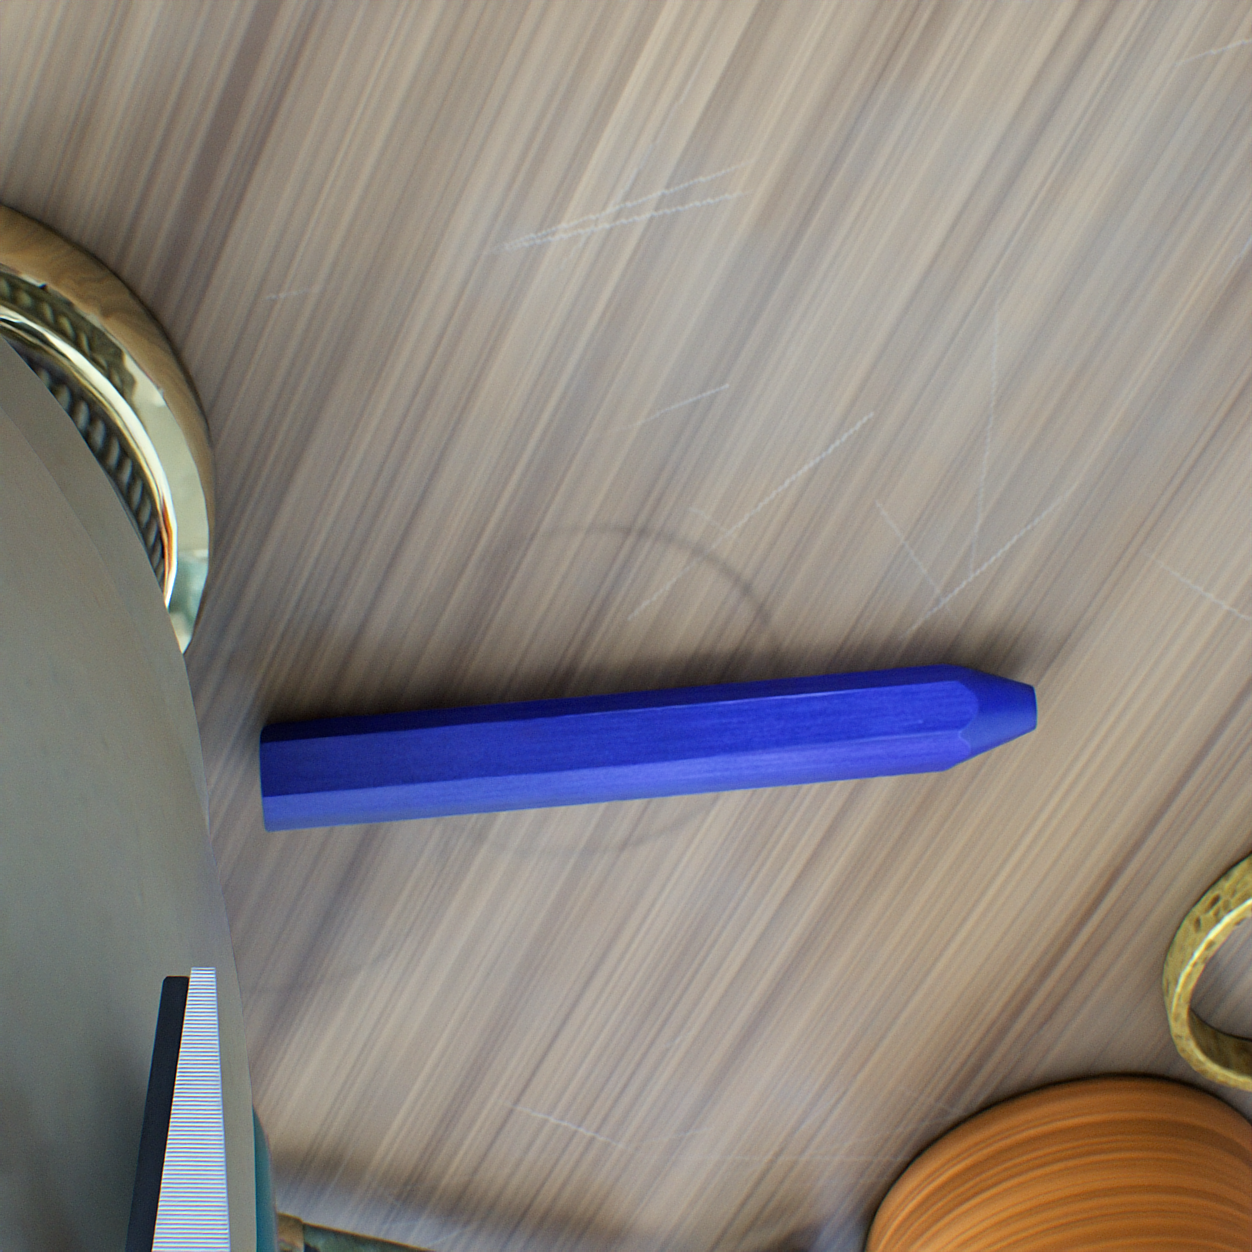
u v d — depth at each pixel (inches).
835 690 18.21
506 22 15.20
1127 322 16.88
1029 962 20.46
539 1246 22.01
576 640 18.06
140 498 16.16
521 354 16.60
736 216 16.14
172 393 16.10
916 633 18.31
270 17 15.03
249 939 19.50
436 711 18.27
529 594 17.78
